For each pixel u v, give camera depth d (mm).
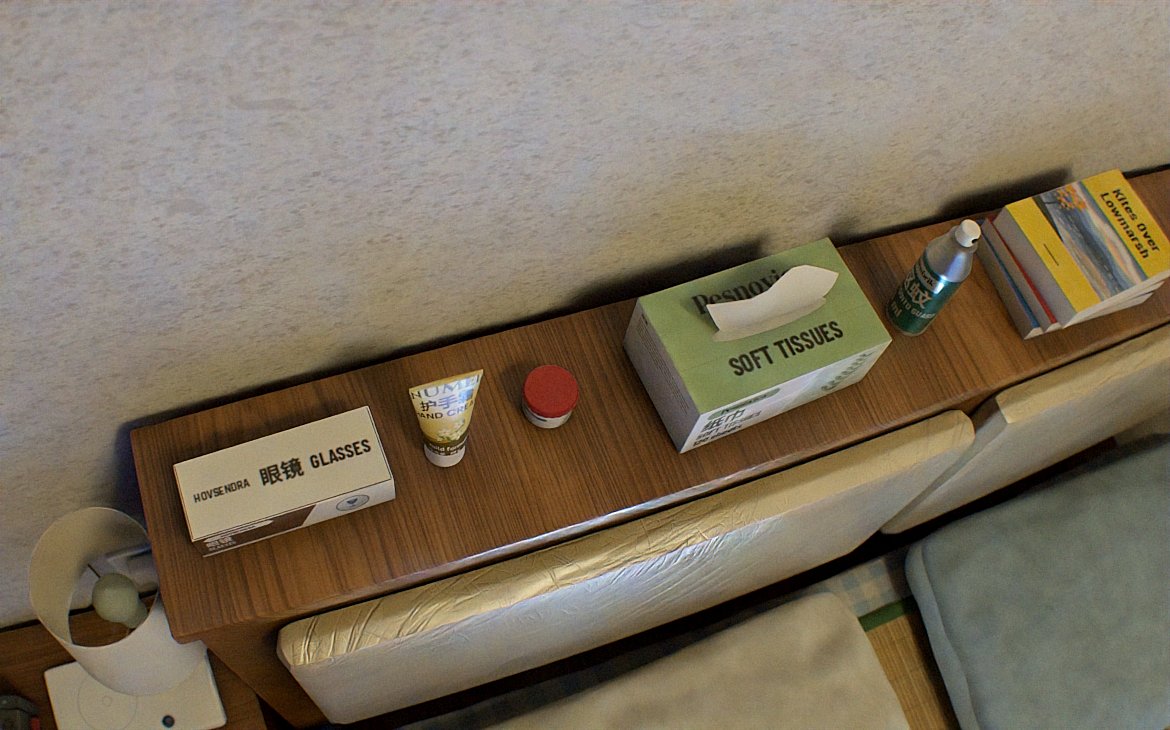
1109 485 1285
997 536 1233
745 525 862
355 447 734
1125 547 1214
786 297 779
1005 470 1162
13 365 661
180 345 729
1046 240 883
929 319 869
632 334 820
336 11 507
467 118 629
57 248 577
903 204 962
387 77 569
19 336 636
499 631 854
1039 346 910
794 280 772
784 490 876
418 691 997
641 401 827
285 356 802
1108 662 1130
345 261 718
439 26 547
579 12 577
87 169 531
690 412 759
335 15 510
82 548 884
